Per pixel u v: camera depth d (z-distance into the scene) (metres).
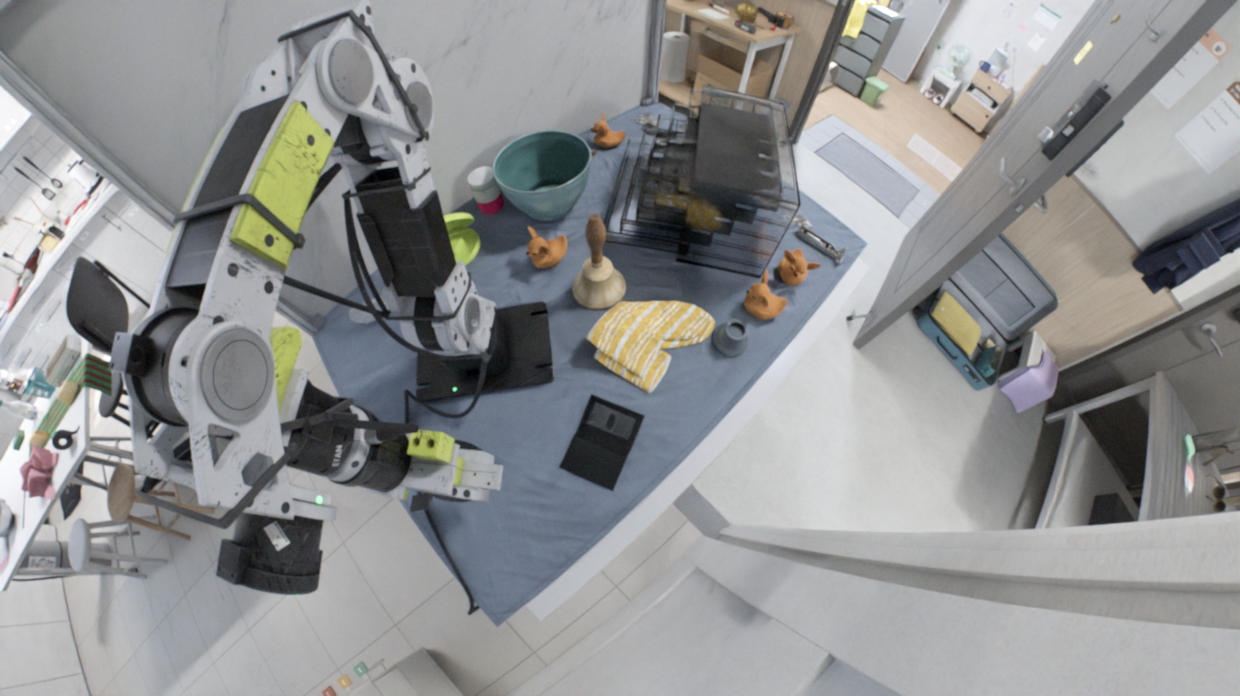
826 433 1.423
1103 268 0.920
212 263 0.113
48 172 0.774
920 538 0.394
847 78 2.327
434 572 1.218
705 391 0.532
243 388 0.123
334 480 0.223
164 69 0.168
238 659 0.971
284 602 1.110
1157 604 0.083
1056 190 0.959
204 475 0.101
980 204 0.882
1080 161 0.460
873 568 0.435
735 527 1.215
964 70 2.285
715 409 0.522
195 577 1.084
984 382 1.398
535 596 0.466
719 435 0.512
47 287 0.892
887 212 1.899
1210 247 0.408
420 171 0.273
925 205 1.955
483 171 0.592
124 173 0.185
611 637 0.958
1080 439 1.140
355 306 0.303
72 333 1.149
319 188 0.252
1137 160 0.592
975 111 2.295
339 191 0.450
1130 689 0.059
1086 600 0.136
